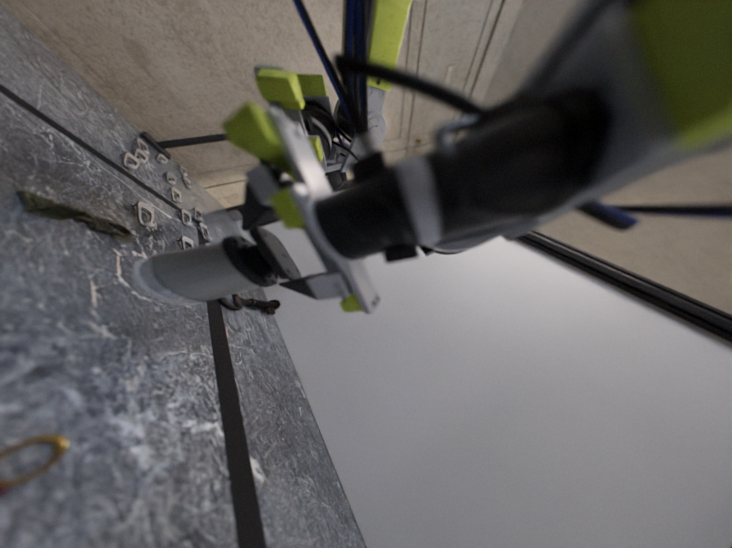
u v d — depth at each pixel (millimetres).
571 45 62
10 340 93
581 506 225
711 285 780
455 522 220
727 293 759
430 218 71
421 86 66
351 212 78
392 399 303
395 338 370
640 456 252
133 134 384
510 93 924
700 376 312
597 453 255
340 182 309
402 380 321
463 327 382
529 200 63
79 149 221
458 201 62
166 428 124
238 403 186
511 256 516
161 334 163
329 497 211
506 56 861
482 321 389
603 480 239
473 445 264
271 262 130
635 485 235
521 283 453
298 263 521
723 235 690
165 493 105
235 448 155
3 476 72
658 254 847
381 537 214
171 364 154
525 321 387
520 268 485
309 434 253
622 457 252
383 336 374
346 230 83
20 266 114
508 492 234
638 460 250
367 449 264
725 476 238
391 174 69
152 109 526
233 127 79
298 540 152
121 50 435
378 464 254
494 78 938
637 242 878
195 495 116
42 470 77
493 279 463
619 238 919
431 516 223
